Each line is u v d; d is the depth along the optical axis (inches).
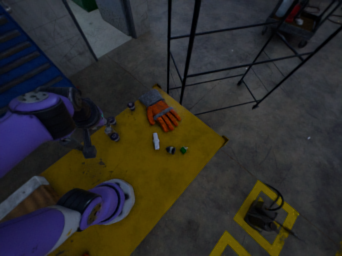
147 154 20.75
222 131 63.80
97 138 21.69
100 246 16.15
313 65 82.71
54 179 19.11
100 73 77.54
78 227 9.21
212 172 56.14
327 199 52.63
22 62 43.15
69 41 65.21
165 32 93.86
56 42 62.00
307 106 70.31
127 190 16.97
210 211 50.41
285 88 75.01
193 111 68.07
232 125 65.17
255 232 47.96
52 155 58.05
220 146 21.44
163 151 20.98
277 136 63.17
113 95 71.38
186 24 98.02
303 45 86.84
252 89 74.38
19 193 16.88
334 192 53.69
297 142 62.10
